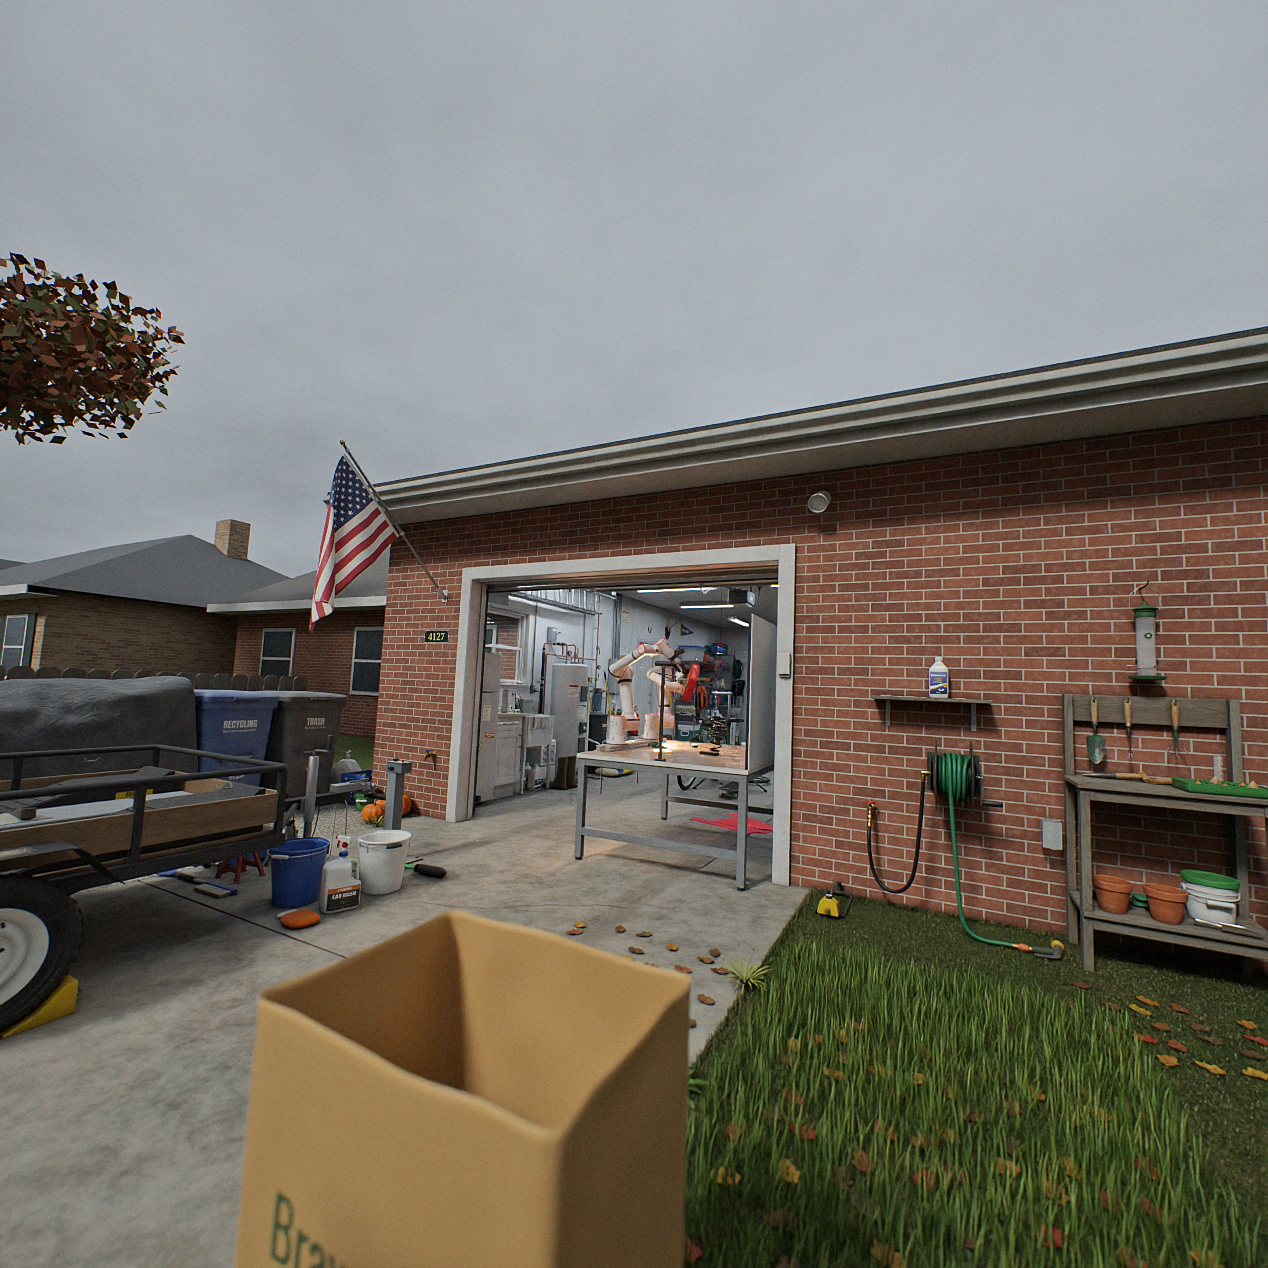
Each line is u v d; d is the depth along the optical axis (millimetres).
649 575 4689
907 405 3222
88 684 4110
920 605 3593
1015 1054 2035
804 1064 1956
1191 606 3018
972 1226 1378
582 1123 517
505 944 894
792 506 4013
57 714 3848
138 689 4287
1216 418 3018
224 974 2379
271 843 2837
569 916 3124
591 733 8270
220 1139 1541
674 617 11106
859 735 3680
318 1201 591
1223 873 2868
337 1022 757
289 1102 629
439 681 5338
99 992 2210
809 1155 1570
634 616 10123
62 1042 1909
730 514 4212
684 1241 1305
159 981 2305
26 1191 1366
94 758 4012
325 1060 605
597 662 9021
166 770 3265
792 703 3871
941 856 3415
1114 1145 1621
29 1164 1440
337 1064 595
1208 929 2589
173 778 2479
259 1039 657
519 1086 861
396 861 3368
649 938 2891
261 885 3389
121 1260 1217
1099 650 3172
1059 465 3336
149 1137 1538
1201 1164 1574
